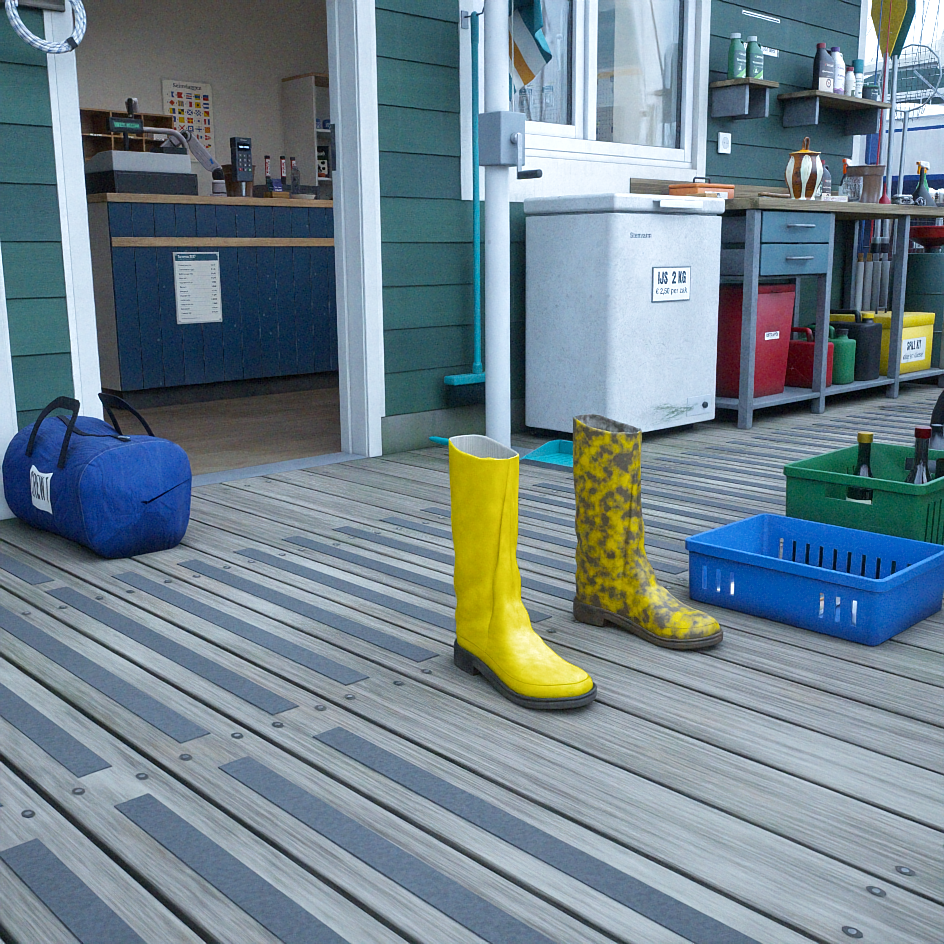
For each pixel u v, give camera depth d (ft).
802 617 6.274
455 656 5.757
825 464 7.797
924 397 16.113
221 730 5.015
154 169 15.695
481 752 4.770
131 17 21.977
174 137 20.618
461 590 5.646
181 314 15.682
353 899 3.719
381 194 11.323
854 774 4.544
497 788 4.451
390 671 5.704
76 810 4.300
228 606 6.782
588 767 4.623
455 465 5.497
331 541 8.307
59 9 8.773
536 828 4.125
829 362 14.896
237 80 23.797
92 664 5.821
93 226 15.160
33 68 8.756
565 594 6.947
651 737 4.904
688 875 3.833
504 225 11.241
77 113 9.027
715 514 9.047
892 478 8.160
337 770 4.618
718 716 5.122
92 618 6.584
